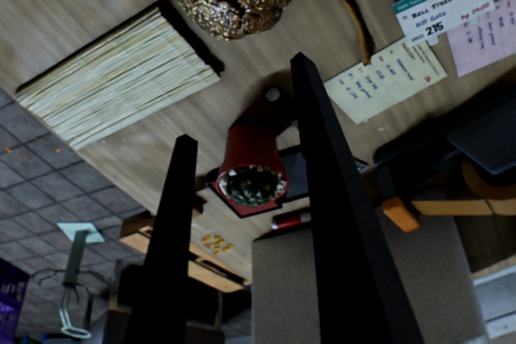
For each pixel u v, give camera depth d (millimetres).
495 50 498
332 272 68
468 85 532
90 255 2336
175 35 477
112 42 485
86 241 2226
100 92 530
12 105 1647
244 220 701
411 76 519
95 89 529
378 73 517
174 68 503
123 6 471
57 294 2745
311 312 590
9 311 2298
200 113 558
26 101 537
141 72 510
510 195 451
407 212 533
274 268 677
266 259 697
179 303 99
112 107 544
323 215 78
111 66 506
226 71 519
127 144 596
